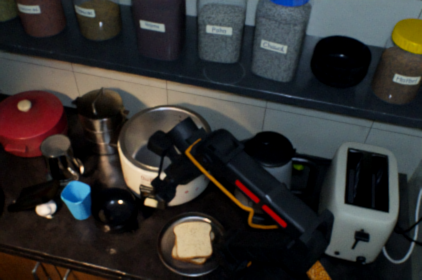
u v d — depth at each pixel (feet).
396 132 4.159
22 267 4.418
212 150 2.799
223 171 2.875
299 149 4.634
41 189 4.021
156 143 3.127
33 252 3.858
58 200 4.180
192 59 3.359
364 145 3.910
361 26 3.460
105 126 4.243
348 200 3.806
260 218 4.038
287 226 2.648
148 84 4.458
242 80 3.222
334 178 3.696
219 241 3.478
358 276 3.782
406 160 4.391
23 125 4.308
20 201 3.973
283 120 4.385
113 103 4.284
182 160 3.118
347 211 3.460
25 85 4.912
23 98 4.544
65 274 4.095
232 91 3.224
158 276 3.725
